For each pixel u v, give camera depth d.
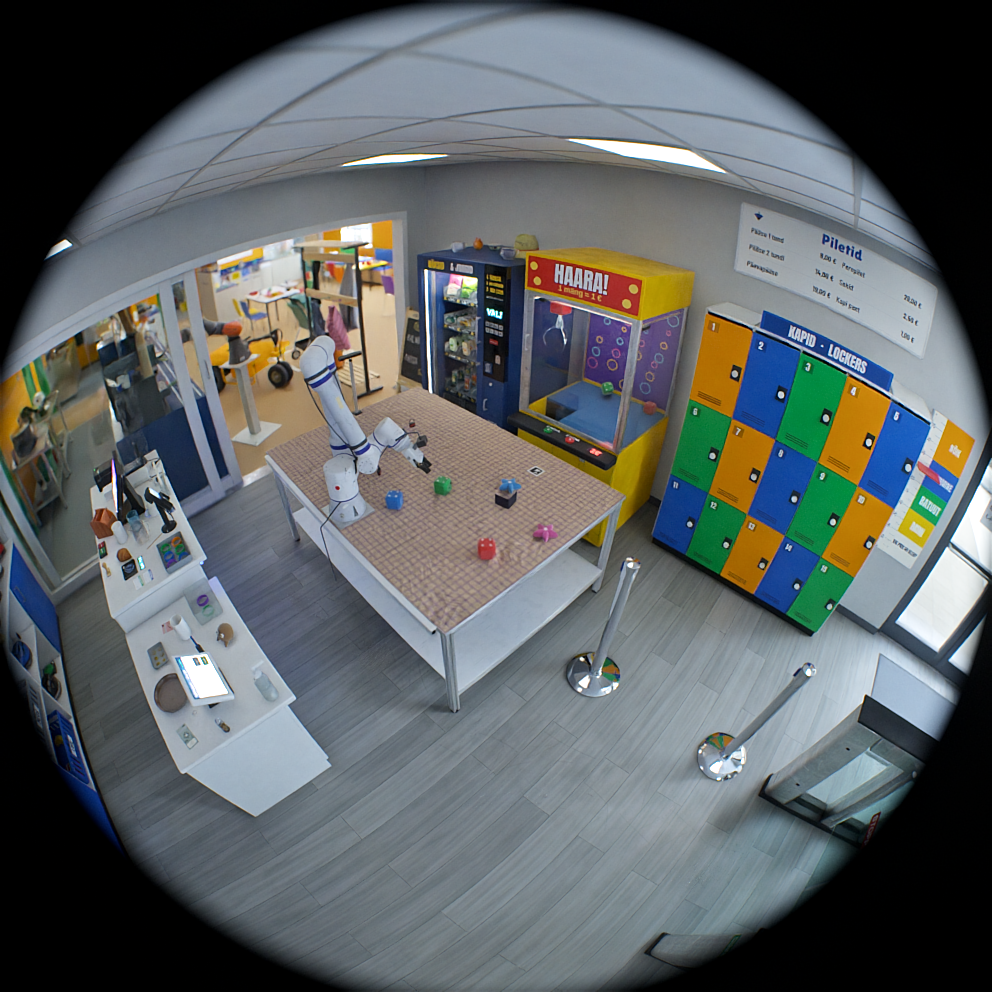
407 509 2.425
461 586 2.032
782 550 2.541
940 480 1.775
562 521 2.372
